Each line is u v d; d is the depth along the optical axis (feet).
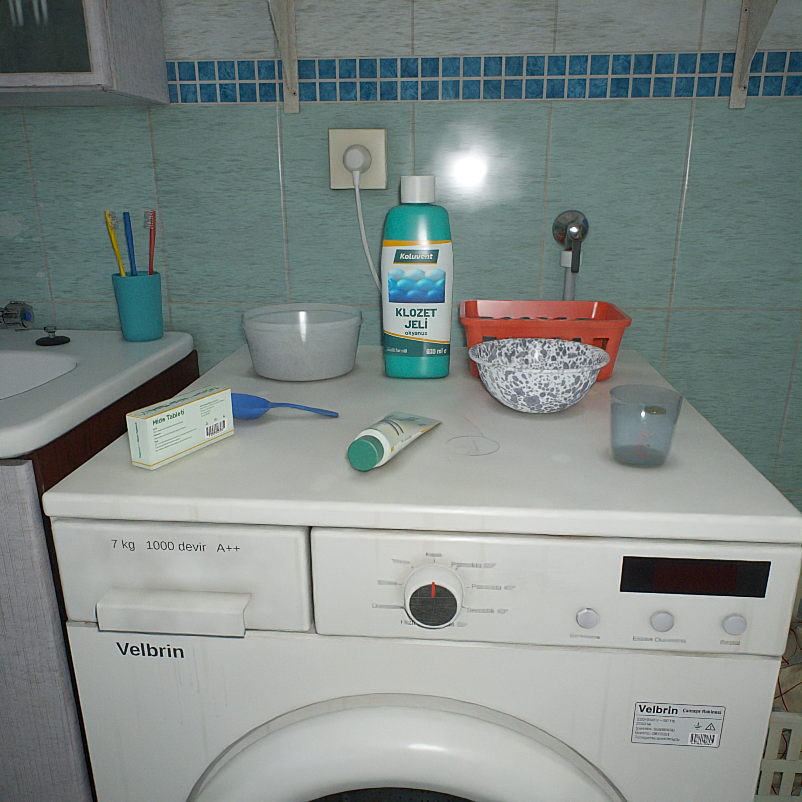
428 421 2.330
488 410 2.498
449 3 3.196
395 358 2.881
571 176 3.382
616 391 2.719
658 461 2.040
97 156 3.532
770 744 2.704
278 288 3.666
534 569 1.786
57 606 2.552
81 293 3.760
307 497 1.813
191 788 2.123
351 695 1.969
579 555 1.764
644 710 1.905
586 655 1.868
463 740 1.858
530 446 2.158
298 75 3.341
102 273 3.717
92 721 2.074
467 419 2.404
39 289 3.772
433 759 1.834
